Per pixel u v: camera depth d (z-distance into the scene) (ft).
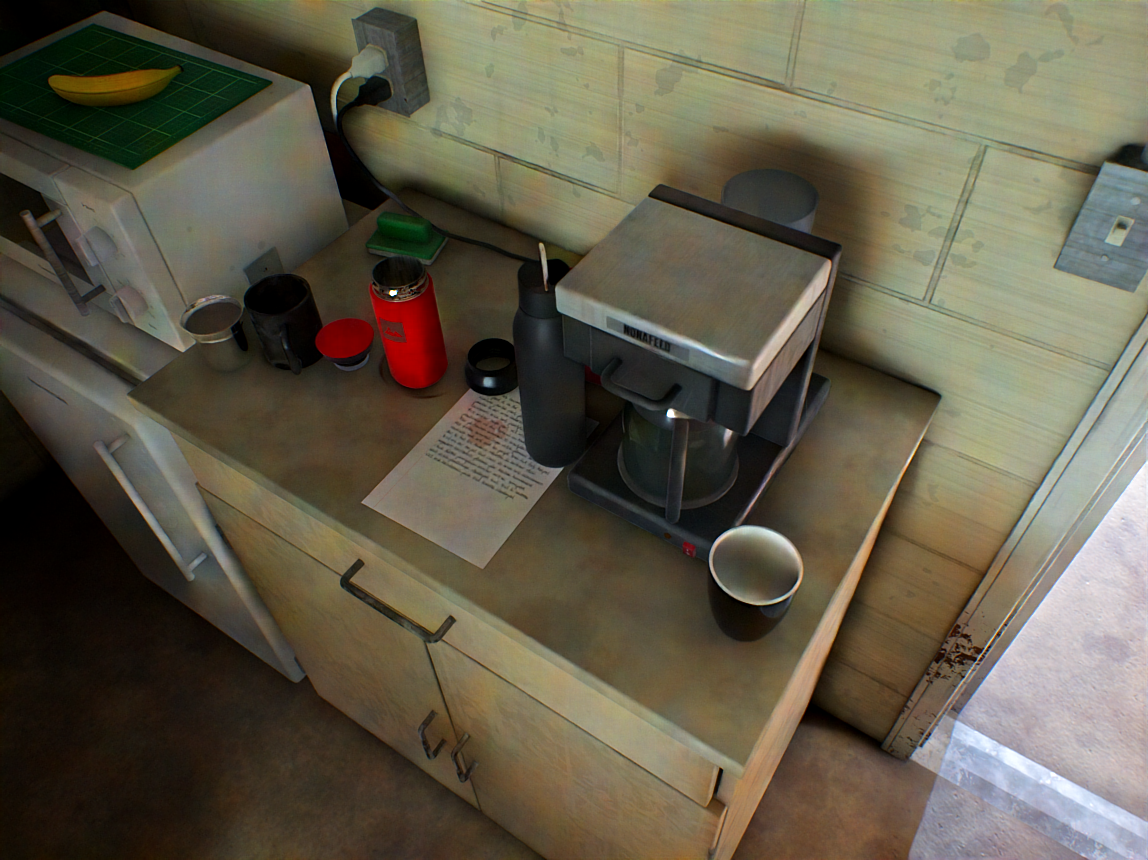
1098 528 6.528
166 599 6.356
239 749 5.617
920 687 4.821
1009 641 4.862
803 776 5.404
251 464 3.335
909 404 3.440
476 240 4.149
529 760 3.933
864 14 2.705
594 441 3.223
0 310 4.291
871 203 3.107
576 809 4.023
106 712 5.809
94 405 3.940
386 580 3.402
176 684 5.922
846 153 3.037
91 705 5.845
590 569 2.986
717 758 2.593
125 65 4.044
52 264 3.727
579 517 3.130
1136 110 2.467
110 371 4.001
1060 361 3.098
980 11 2.522
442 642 3.520
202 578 5.167
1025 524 3.628
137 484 4.501
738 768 2.553
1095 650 5.897
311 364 3.661
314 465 3.323
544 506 3.166
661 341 2.353
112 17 4.399
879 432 3.350
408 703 4.536
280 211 4.059
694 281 2.449
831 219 3.241
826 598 2.889
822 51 2.852
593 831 4.106
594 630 2.835
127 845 5.262
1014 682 5.764
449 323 3.828
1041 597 4.502
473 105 3.897
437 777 5.372
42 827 5.347
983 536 3.862
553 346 2.780
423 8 3.694
